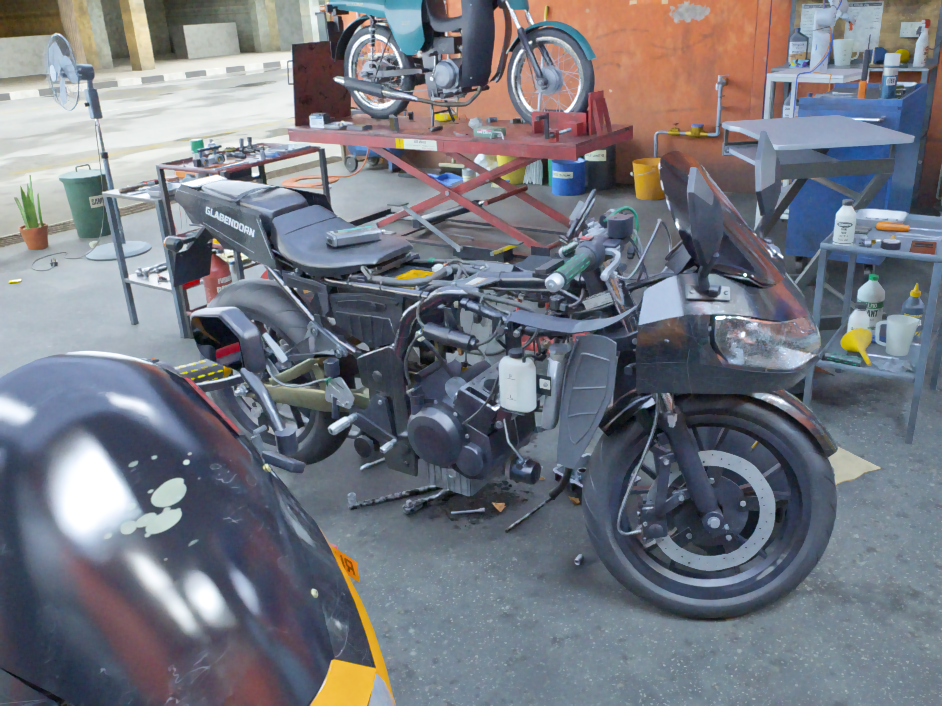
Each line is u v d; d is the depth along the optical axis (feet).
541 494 8.590
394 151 24.737
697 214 4.963
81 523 2.217
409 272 7.581
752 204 19.332
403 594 7.251
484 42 15.426
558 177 21.005
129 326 13.841
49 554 2.166
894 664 6.238
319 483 9.003
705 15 19.481
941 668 6.180
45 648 2.116
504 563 7.577
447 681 6.303
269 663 2.320
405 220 19.571
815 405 10.082
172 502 2.345
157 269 13.824
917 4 16.986
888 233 9.354
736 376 5.505
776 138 11.004
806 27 18.271
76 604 2.149
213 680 2.221
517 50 15.459
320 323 7.637
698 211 4.960
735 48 19.356
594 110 14.890
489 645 6.630
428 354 8.117
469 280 6.838
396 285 7.030
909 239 9.104
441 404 7.153
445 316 6.972
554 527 8.049
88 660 2.129
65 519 2.209
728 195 20.204
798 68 16.635
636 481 8.445
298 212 7.874
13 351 13.055
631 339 6.030
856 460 8.865
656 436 6.283
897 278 14.139
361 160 25.847
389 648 6.655
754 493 6.532
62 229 20.471
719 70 19.724
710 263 5.187
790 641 6.508
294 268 7.537
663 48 20.289
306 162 27.481
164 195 12.320
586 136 14.988
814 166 10.804
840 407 10.004
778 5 18.539
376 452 9.561
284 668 2.349
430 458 7.238
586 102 15.067
